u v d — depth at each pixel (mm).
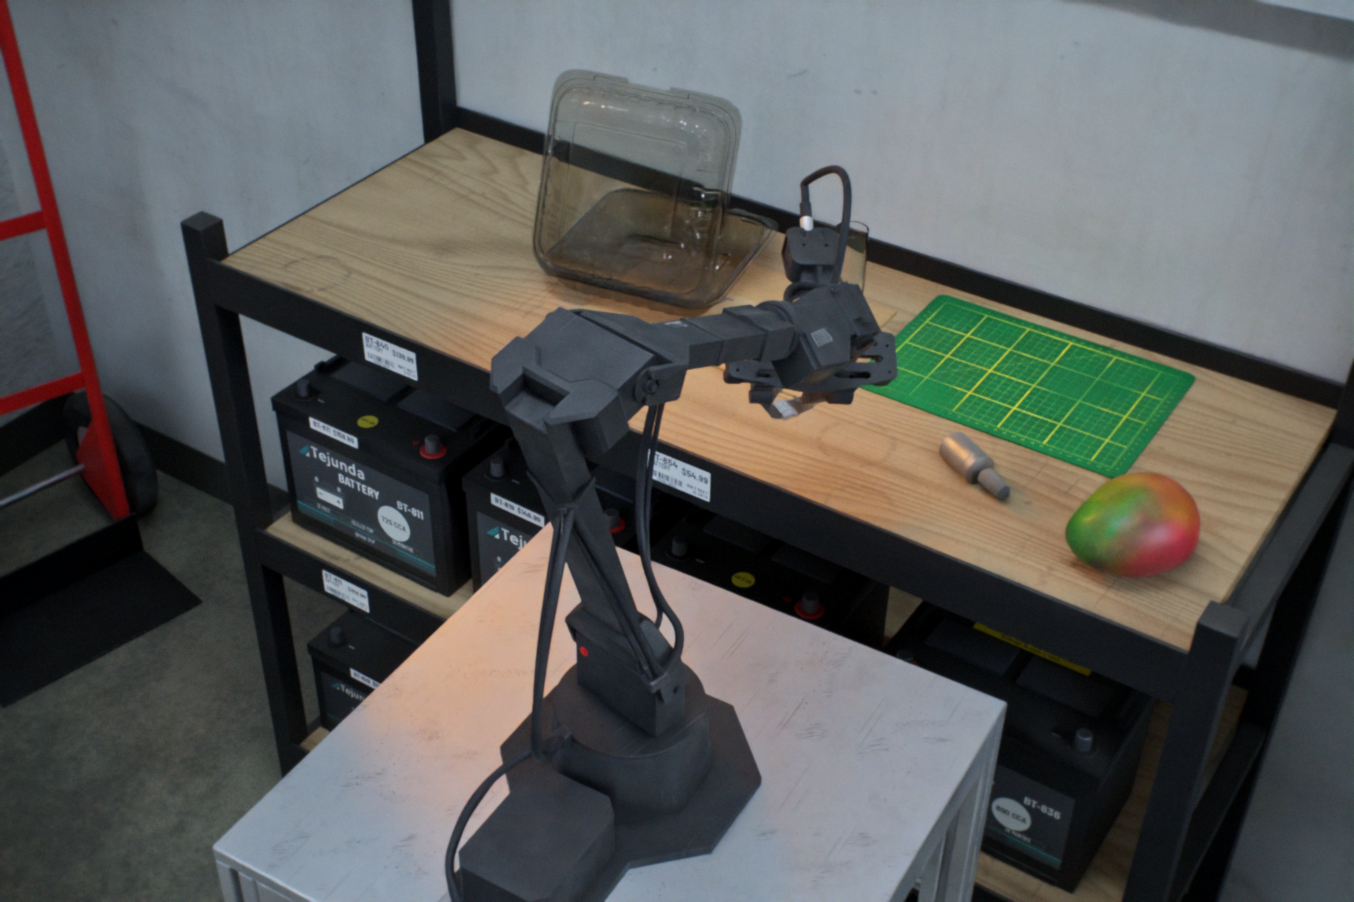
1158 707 1971
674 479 1690
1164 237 1773
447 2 2158
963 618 1823
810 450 1685
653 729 1318
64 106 2771
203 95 2554
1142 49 1683
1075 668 1763
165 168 2702
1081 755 1663
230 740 2642
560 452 1100
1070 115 1762
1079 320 1866
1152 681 1474
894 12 1817
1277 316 1748
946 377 1786
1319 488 1675
